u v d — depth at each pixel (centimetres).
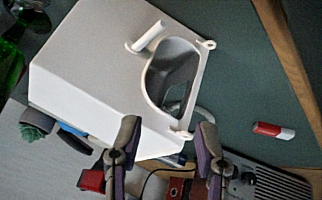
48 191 70.0
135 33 21.3
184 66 29.2
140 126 15.1
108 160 11.7
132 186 95.1
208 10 22.8
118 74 19.1
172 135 19.4
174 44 27.4
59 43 17.6
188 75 26.4
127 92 18.9
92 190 53.7
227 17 22.9
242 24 23.1
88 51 18.5
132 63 20.1
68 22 18.6
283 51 24.9
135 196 89.2
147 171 102.8
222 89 33.6
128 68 19.7
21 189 64.6
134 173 96.9
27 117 55.8
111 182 10.6
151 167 93.4
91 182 54.3
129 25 21.3
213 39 25.8
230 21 23.2
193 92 22.1
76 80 17.3
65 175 74.6
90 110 19.4
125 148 12.9
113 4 21.3
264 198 49.5
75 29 18.7
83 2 19.9
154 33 17.8
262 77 29.1
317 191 63.2
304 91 29.5
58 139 74.6
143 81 19.6
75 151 78.4
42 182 69.0
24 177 65.6
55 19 30.1
